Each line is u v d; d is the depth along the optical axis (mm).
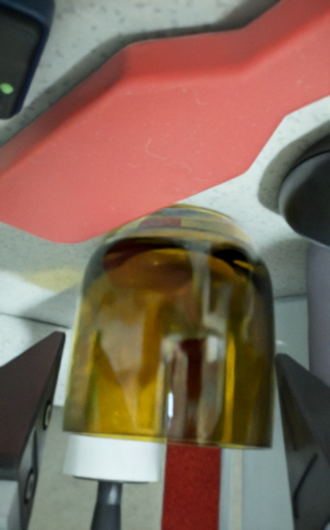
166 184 132
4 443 106
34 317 363
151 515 395
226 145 114
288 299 272
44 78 126
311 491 123
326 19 81
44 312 347
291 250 214
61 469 367
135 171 127
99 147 118
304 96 97
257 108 101
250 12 102
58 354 145
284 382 152
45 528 349
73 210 151
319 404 136
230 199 176
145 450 230
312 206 140
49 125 120
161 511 333
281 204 157
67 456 235
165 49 99
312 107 128
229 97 99
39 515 349
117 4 103
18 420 113
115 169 127
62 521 356
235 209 183
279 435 252
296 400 138
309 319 196
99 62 119
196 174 126
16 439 107
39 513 349
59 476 364
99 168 127
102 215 153
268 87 95
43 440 132
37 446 122
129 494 390
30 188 140
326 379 174
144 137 113
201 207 184
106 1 102
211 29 107
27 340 360
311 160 135
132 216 152
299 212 147
